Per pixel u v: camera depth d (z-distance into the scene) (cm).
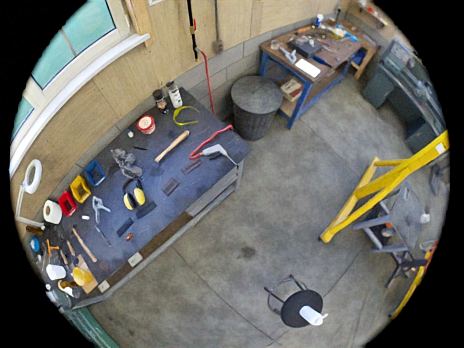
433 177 205.1
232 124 232.3
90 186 113.8
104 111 103.0
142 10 67.5
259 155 219.5
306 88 162.9
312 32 177.3
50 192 99.8
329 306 161.5
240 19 120.2
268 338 151.5
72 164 106.6
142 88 114.4
